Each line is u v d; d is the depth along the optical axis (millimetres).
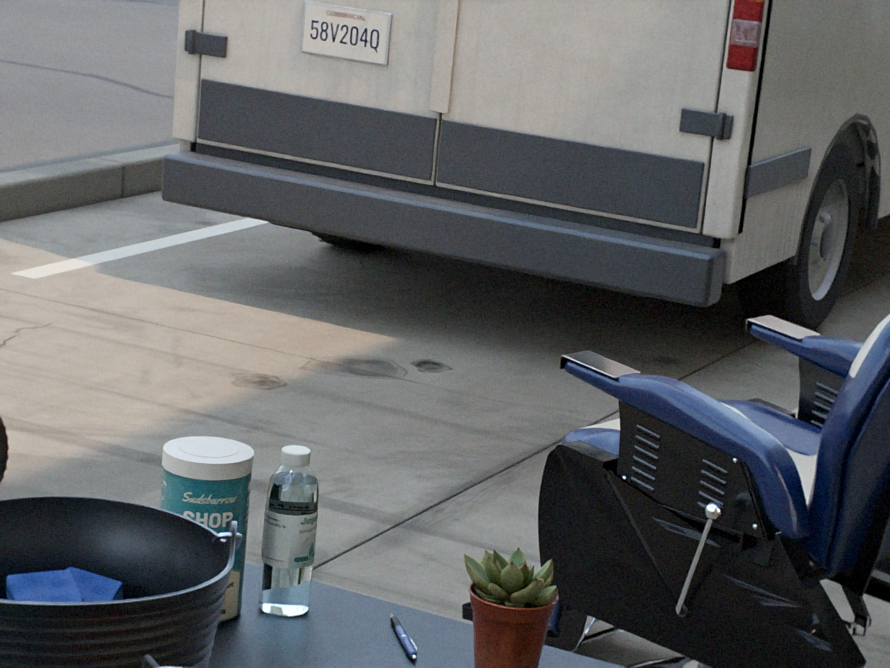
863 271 8905
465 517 5460
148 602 2084
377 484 5651
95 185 8818
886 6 7558
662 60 6608
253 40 7247
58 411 6023
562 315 7678
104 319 7042
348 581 4954
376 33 7024
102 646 2081
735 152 6553
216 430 5982
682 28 6561
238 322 7163
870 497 3888
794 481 3862
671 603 4025
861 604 4015
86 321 6997
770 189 6809
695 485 3987
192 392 6321
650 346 7356
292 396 6374
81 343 6732
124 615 2077
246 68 7278
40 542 2360
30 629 2061
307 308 7436
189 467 2604
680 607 3983
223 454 2631
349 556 5113
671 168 6646
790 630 3864
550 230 6788
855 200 7794
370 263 8216
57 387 6247
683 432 3979
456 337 7233
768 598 3894
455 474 5793
